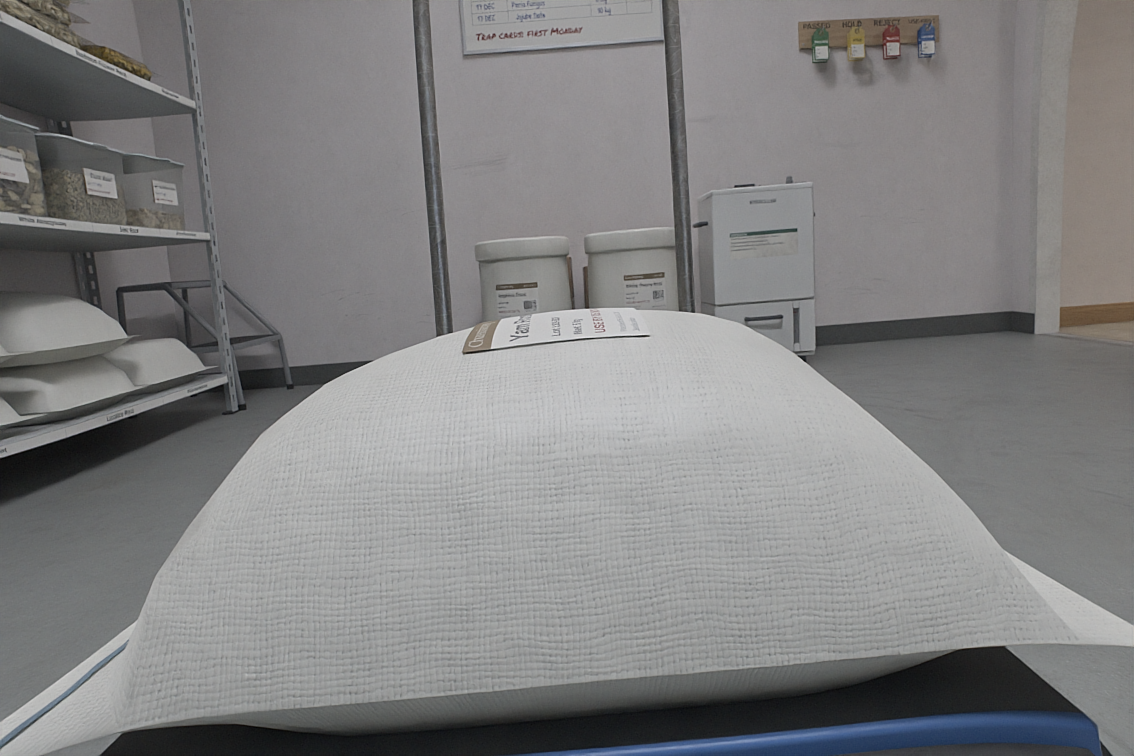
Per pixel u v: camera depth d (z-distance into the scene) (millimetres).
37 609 891
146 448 1791
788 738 281
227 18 2559
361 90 2602
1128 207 2707
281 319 2706
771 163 2662
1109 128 2667
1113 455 1158
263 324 2628
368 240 2673
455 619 277
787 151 2658
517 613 278
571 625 277
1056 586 313
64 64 1635
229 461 1592
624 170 2655
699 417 305
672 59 952
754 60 2613
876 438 308
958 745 280
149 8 2550
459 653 274
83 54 1614
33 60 1622
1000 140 2665
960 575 281
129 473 1542
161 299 2608
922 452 1263
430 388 326
